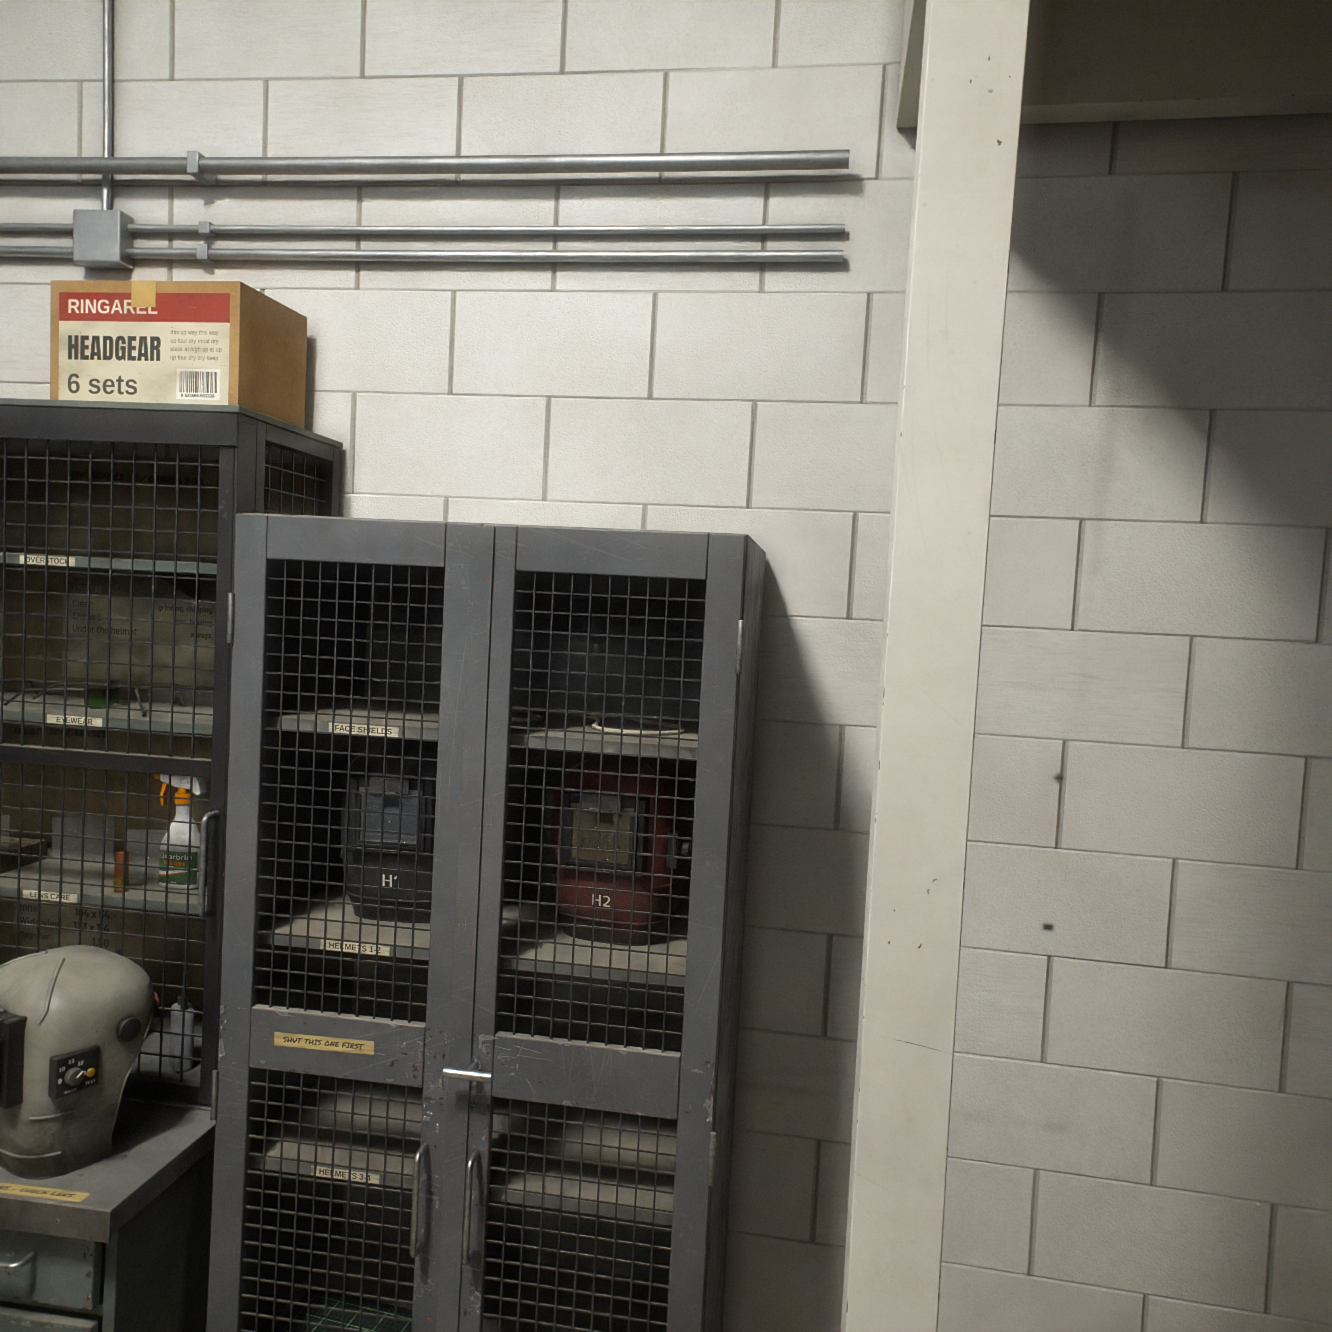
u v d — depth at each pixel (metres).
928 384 1.040
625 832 1.643
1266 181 1.887
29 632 2.305
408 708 2.003
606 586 2.090
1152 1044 1.987
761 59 2.014
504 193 2.104
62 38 2.235
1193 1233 1.993
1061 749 1.987
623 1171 1.814
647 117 2.051
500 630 1.650
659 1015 2.116
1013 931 2.017
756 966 2.099
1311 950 1.936
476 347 2.127
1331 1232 1.955
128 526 2.256
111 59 2.209
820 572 2.041
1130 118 1.905
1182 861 1.964
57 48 2.238
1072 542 1.966
